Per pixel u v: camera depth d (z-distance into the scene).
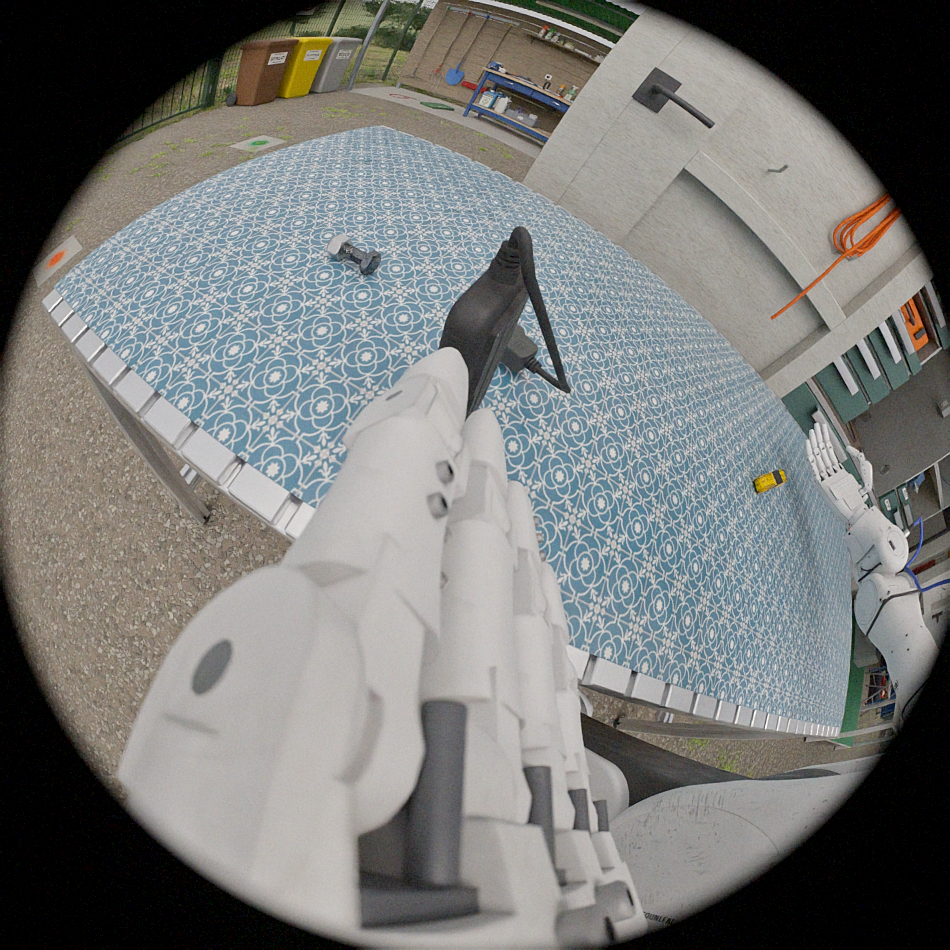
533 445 0.301
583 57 2.418
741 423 0.501
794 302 0.557
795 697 0.326
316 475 0.223
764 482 0.424
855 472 0.961
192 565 0.751
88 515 0.627
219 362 0.221
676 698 0.257
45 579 0.468
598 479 0.315
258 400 0.225
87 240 0.822
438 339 0.309
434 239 0.374
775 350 0.712
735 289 0.662
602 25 1.644
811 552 0.479
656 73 0.327
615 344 0.419
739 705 0.283
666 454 0.372
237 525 0.846
